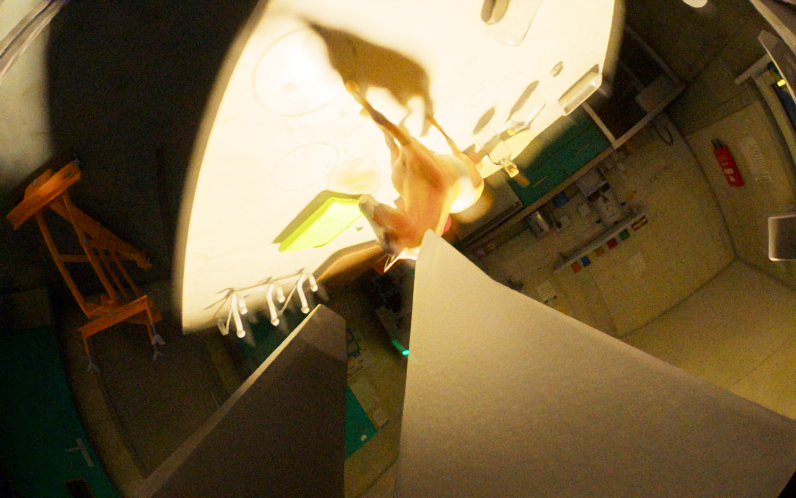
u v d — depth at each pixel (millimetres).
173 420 1066
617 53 1396
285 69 161
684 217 1267
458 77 270
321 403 56
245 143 202
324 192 359
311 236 412
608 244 1642
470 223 1888
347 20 148
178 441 993
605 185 1518
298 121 216
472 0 170
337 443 51
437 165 203
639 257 1559
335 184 356
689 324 1022
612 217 1493
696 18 387
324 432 51
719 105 588
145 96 574
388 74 219
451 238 1972
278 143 226
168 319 1460
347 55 178
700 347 776
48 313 601
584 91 497
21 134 228
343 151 296
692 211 1211
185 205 1158
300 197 336
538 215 1746
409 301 2473
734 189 742
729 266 939
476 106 353
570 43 289
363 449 1817
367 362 2433
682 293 1284
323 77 186
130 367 1054
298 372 56
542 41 262
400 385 2511
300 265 602
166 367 1258
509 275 2306
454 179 220
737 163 624
